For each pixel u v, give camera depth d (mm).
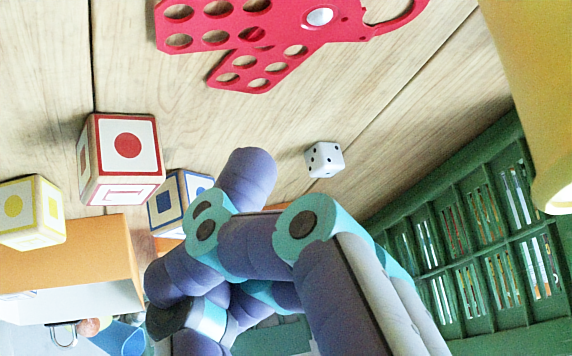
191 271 115
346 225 94
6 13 148
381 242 529
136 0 161
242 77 220
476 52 243
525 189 321
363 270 84
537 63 53
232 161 143
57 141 240
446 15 207
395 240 500
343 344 74
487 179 349
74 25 164
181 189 301
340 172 382
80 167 232
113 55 187
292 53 214
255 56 206
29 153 244
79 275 341
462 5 201
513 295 339
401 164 395
